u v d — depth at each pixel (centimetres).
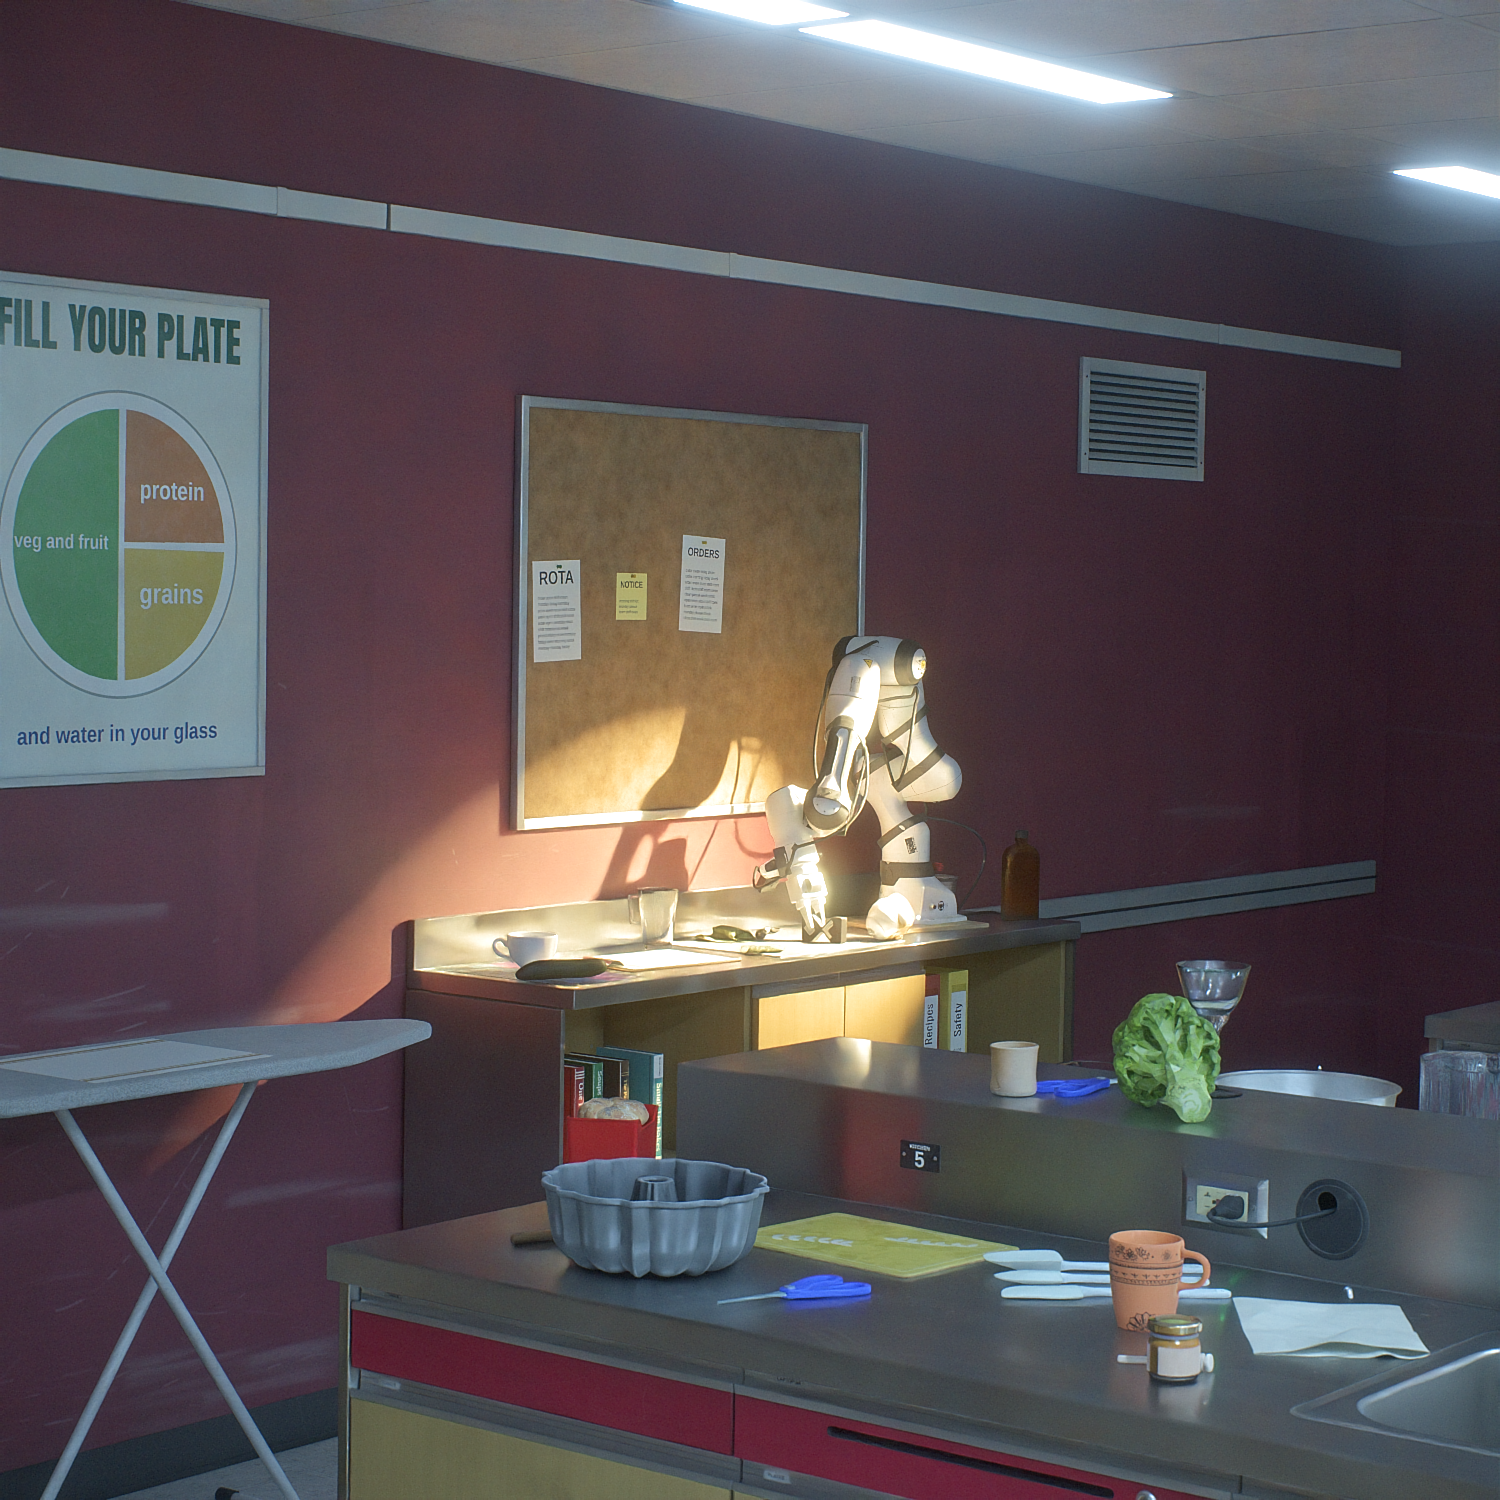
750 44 618.1
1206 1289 354.7
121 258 573.8
